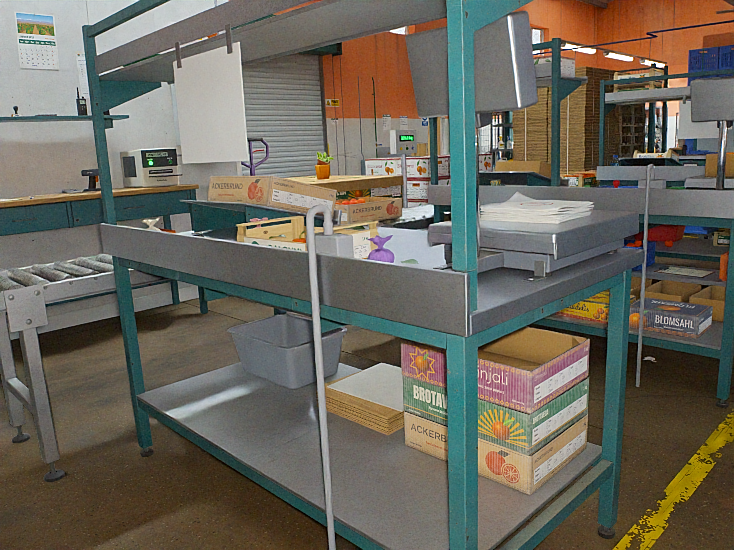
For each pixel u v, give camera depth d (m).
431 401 1.588
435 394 1.573
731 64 7.164
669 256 4.364
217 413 1.958
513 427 1.407
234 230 2.235
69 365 3.238
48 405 2.009
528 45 1.077
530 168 3.339
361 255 1.395
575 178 4.820
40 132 3.753
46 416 2.008
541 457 1.426
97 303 4.142
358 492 1.466
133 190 3.707
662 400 2.457
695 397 2.465
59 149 3.847
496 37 1.061
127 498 1.926
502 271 1.299
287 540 1.685
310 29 1.353
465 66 0.909
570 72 2.777
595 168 8.251
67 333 3.859
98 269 2.242
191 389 2.172
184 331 3.790
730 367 2.318
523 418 1.382
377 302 1.112
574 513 1.739
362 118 10.284
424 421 1.617
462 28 0.894
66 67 3.812
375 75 10.379
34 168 3.754
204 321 4.001
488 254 1.252
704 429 2.189
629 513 1.720
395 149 5.095
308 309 1.309
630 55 12.776
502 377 1.408
